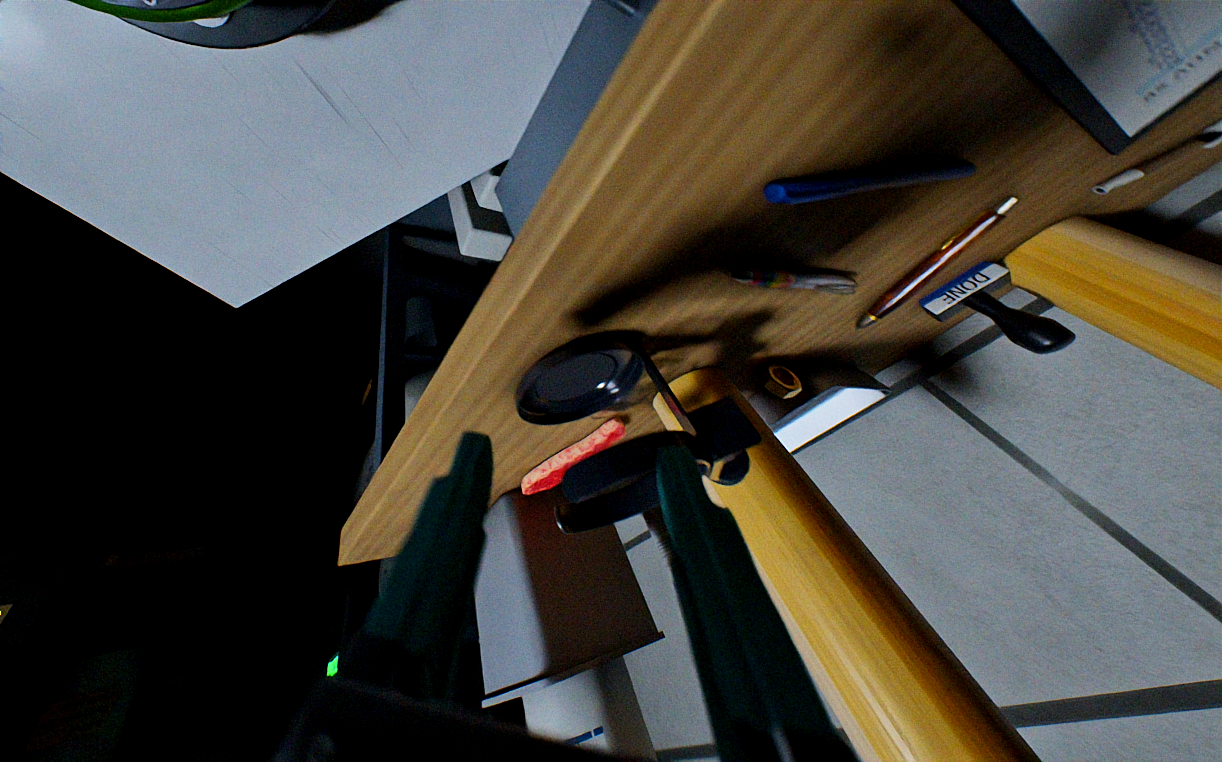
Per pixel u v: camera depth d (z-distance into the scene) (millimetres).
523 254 192
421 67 272
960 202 234
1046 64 169
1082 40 165
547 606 302
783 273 218
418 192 336
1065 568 310
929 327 373
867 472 425
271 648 1159
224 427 1396
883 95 161
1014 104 186
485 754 56
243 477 1465
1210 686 255
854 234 227
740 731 63
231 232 316
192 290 1144
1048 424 332
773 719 63
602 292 201
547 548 337
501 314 198
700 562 89
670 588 586
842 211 208
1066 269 276
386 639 78
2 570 833
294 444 1635
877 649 174
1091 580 299
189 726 994
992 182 228
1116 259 260
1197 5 168
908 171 189
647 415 335
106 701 761
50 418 1333
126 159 262
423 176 327
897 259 262
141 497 1298
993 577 338
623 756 55
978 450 362
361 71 264
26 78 222
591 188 155
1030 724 307
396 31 254
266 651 1150
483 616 355
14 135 238
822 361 359
